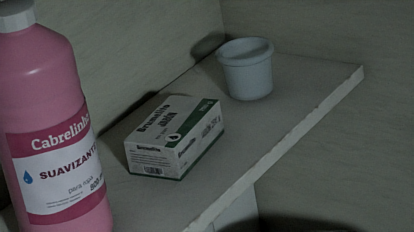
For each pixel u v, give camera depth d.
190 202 1.013
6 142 0.913
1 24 0.884
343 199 1.343
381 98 1.238
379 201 1.309
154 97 1.229
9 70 0.880
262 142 1.094
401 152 1.256
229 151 1.089
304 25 1.258
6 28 0.884
